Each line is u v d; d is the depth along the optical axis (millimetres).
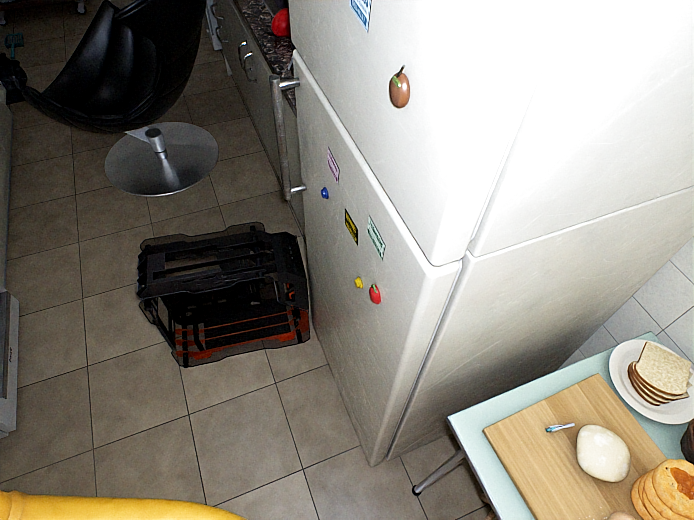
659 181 629
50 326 1845
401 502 1498
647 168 584
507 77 365
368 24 540
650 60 417
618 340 1194
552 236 635
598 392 950
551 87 395
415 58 463
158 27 1613
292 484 1522
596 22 355
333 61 696
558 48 370
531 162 472
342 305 1165
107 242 2107
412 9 441
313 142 957
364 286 908
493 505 839
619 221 685
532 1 317
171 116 2675
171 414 1648
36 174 2359
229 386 1716
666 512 749
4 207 2175
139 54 2265
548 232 620
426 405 1129
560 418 916
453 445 1610
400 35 478
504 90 375
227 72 2925
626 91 440
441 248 545
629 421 916
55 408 1650
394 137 567
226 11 2212
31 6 3185
